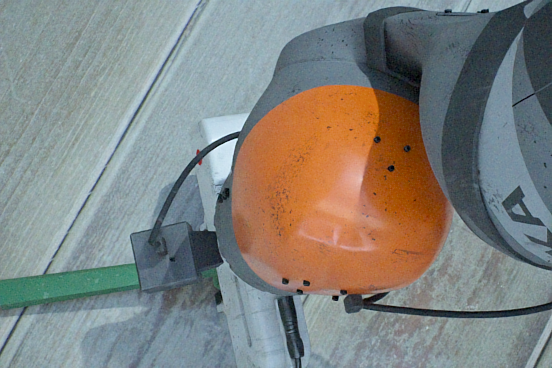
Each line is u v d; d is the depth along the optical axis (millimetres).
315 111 755
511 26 624
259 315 933
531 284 1064
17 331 1055
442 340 1056
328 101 759
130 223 1070
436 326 1058
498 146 613
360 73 781
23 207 1071
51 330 1055
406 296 1062
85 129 1082
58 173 1076
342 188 726
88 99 1086
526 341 1057
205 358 1053
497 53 621
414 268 751
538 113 593
